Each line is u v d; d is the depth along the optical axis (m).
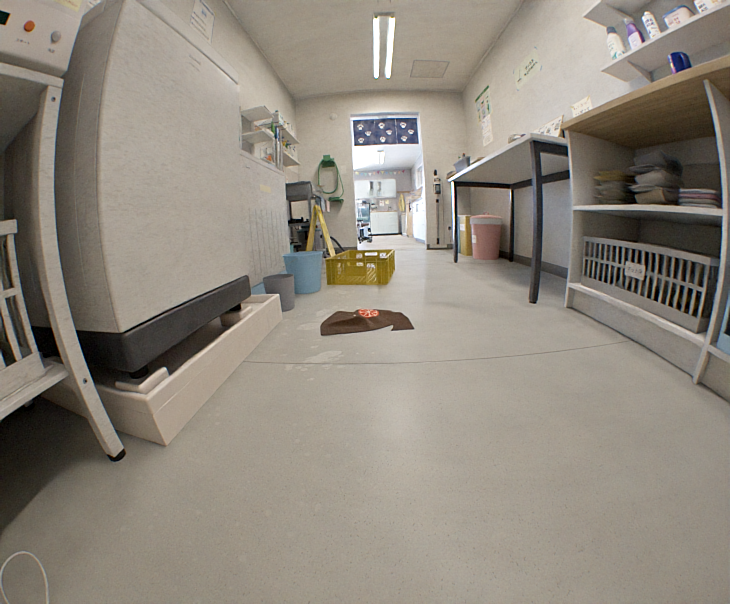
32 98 0.180
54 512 0.194
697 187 0.474
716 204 0.295
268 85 2.403
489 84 2.282
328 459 0.418
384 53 2.293
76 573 0.122
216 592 0.179
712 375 0.288
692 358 0.373
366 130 3.517
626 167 0.824
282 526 0.289
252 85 2.035
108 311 0.367
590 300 0.904
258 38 1.887
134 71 0.316
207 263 0.658
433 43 2.085
